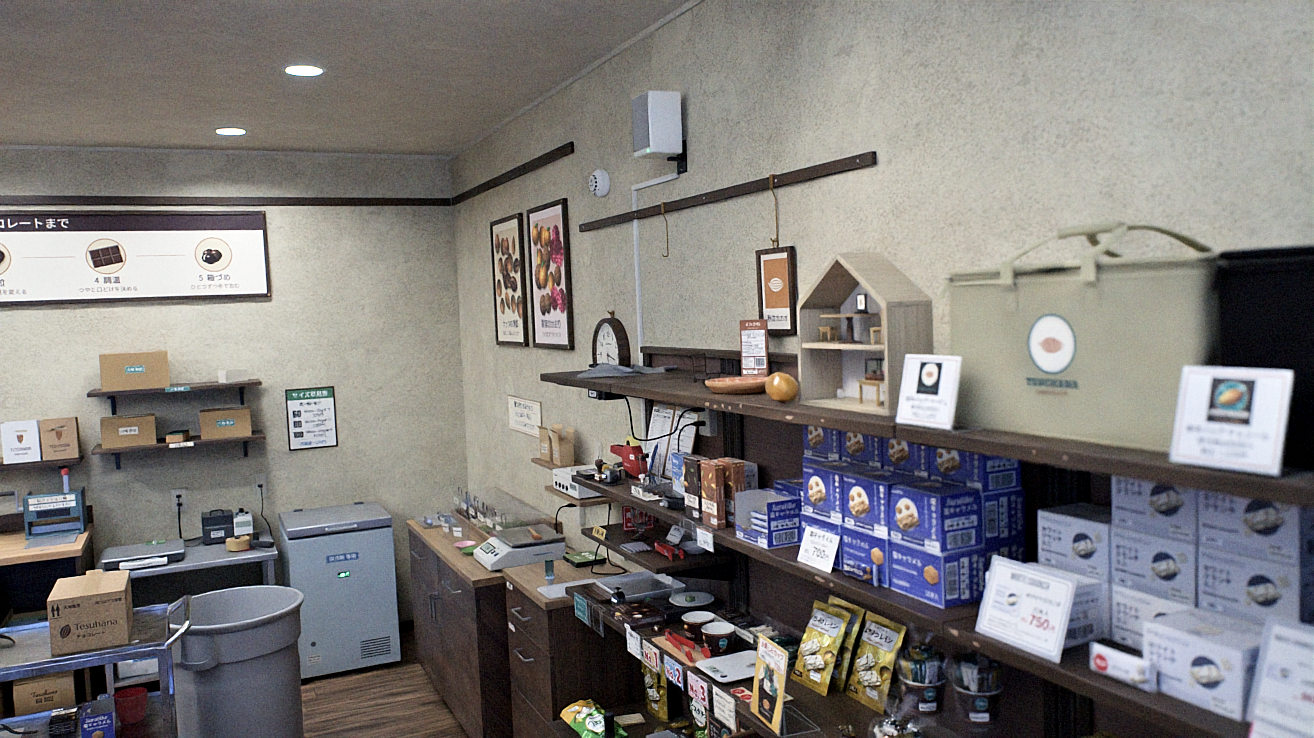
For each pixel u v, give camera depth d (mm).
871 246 2273
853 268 1797
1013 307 1447
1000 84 1886
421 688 4854
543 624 3400
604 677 3452
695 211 3040
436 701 4684
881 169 2222
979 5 1922
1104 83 1676
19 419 4879
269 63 3484
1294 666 1209
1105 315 1305
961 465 1839
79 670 5010
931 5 2042
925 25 2062
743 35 2718
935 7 2032
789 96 2535
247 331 5304
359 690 4861
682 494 2693
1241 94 1462
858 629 2351
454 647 4228
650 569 2820
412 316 5672
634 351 3529
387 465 5649
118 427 4841
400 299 5639
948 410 1499
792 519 2232
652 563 2836
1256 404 1073
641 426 3517
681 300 3166
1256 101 1443
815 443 2271
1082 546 1595
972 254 1983
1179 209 1565
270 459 5381
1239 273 1135
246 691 3776
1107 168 1682
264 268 5312
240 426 5074
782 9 2537
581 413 4057
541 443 4213
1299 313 1076
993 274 1512
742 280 2811
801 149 2502
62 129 4490
